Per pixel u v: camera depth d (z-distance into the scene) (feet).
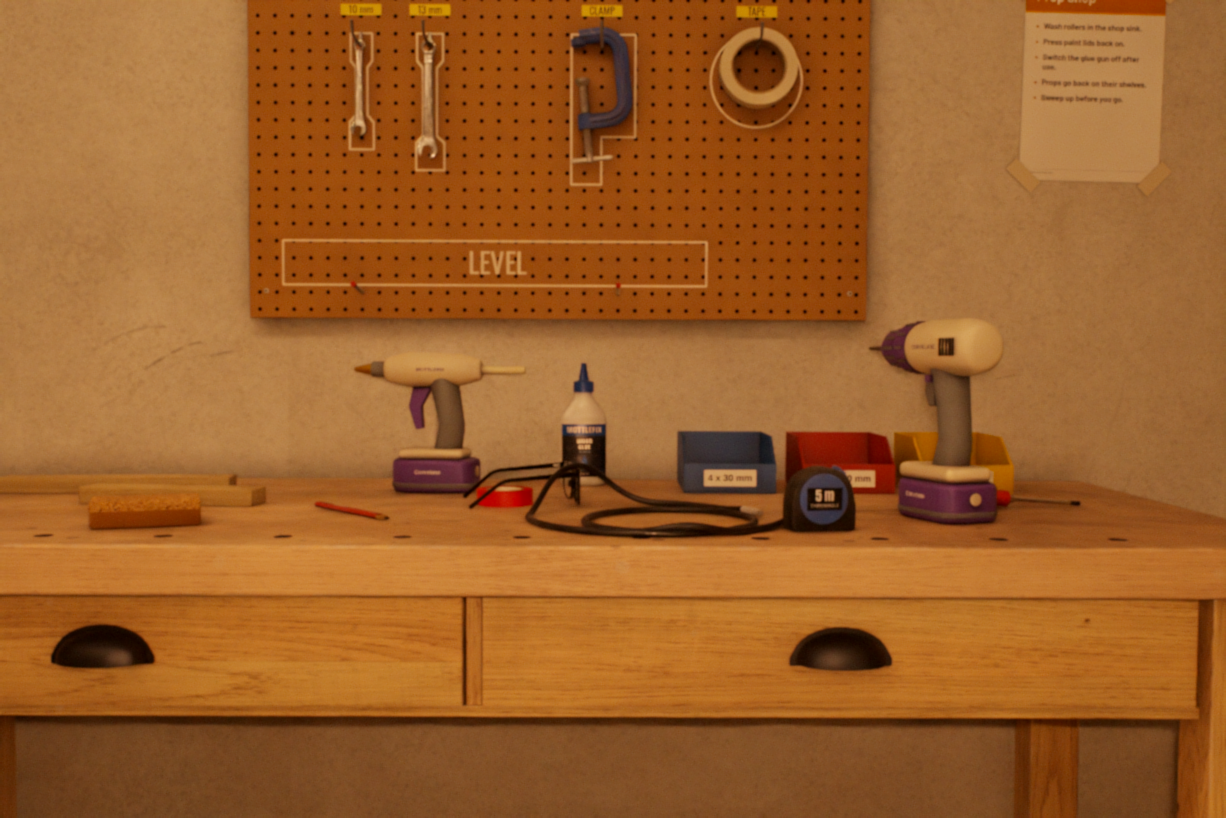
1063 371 5.990
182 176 5.929
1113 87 5.925
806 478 4.112
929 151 5.939
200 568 3.788
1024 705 4.005
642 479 5.935
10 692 3.988
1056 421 6.001
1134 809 6.089
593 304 5.890
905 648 3.995
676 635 3.990
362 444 5.991
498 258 5.878
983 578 3.800
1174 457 6.011
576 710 4.046
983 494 4.348
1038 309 5.976
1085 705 4.006
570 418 5.579
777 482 5.818
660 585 3.797
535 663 3.992
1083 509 4.801
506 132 5.851
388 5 5.822
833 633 3.978
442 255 5.876
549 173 5.861
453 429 5.315
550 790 6.071
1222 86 5.932
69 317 5.957
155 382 5.973
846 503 4.137
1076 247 5.963
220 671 3.988
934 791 6.080
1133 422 6.003
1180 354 5.989
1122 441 6.006
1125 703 4.006
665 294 5.889
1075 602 3.991
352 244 5.872
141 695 3.991
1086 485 5.743
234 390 5.976
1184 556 3.800
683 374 5.982
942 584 3.801
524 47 5.834
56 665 3.985
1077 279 5.970
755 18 5.833
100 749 6.052
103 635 3.939
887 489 5.320
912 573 3.799
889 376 5.987
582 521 4.237
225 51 5.903
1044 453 6.007
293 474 5.996
